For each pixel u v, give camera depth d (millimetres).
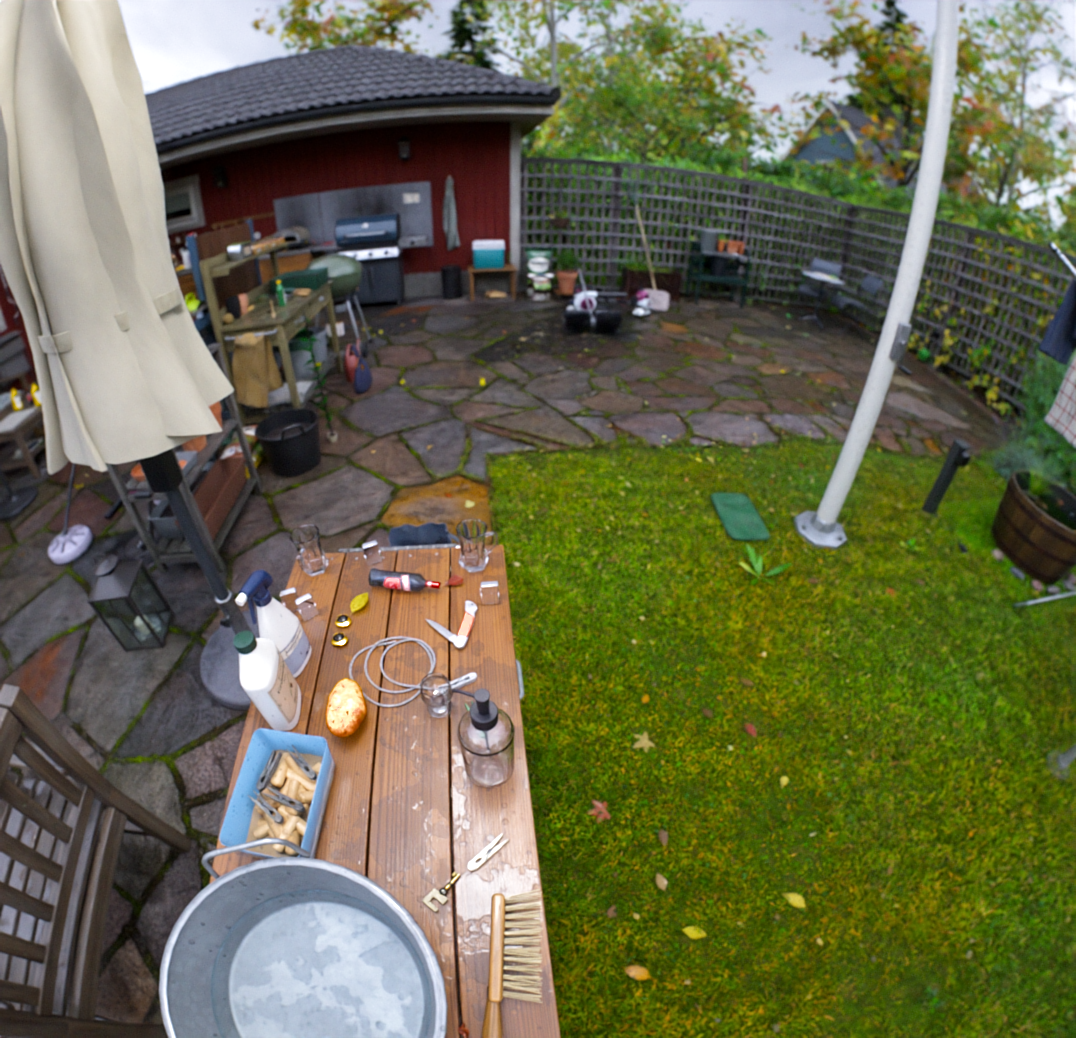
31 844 696
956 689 1531
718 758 1446
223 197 5258
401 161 5384
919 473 2926
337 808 643
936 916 860
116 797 871
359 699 757
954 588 1982
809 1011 750
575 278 6253
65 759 711
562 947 992
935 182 1255
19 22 372
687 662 1772
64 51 430
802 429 3374
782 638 1841
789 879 1083
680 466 2890
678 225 6109
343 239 5400
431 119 4777
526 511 2508
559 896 1104
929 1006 645
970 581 2033
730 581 2120
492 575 1067
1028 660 1560
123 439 903
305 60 5158
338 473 2816
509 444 3087
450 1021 404
